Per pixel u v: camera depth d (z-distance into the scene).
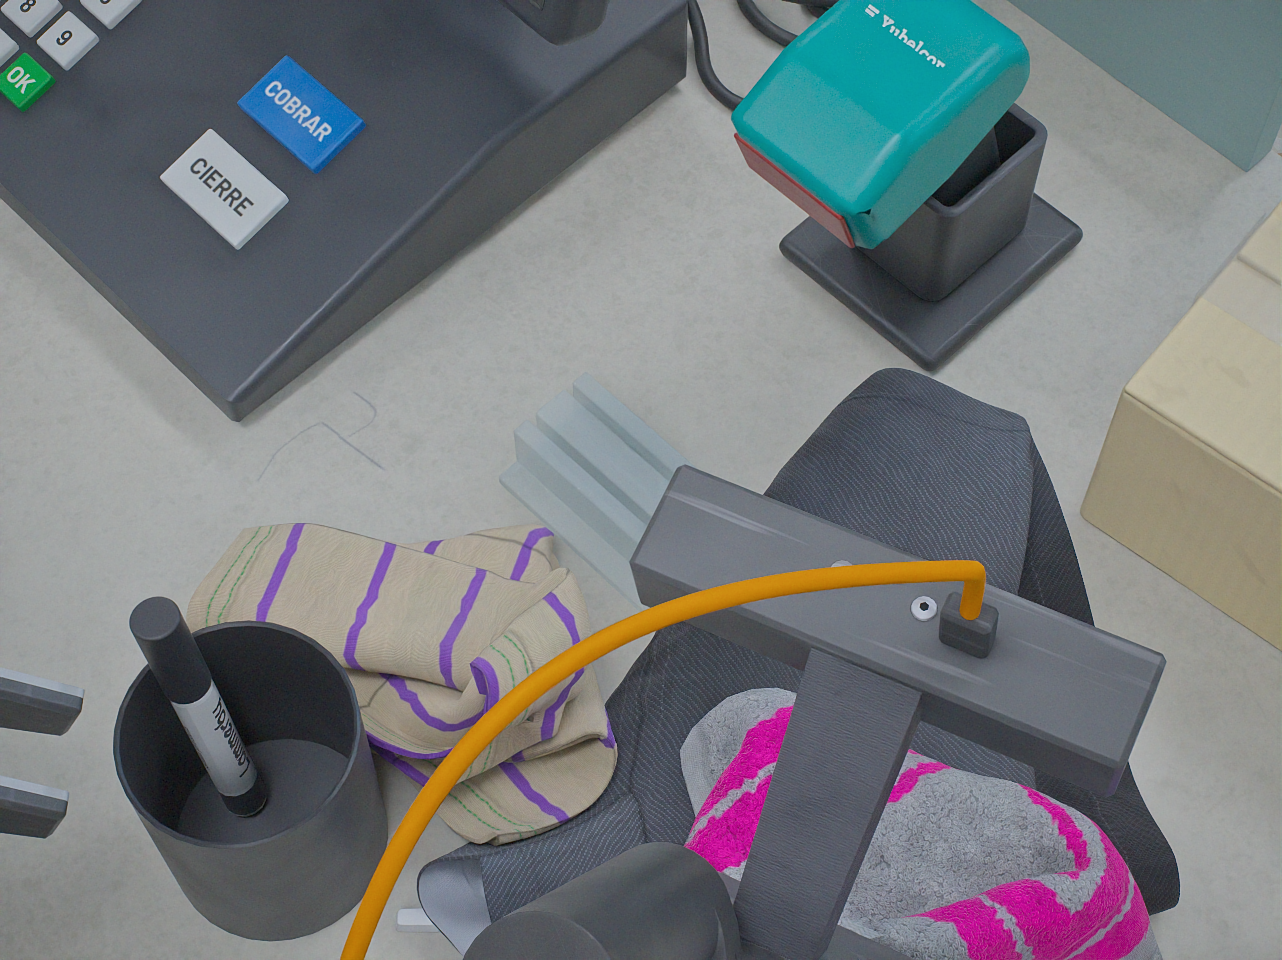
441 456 0.903
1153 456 0.821
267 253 0.908
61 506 0.892
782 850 0.529
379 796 0.795
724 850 0.769
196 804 0.825
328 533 0.862
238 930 0.795
